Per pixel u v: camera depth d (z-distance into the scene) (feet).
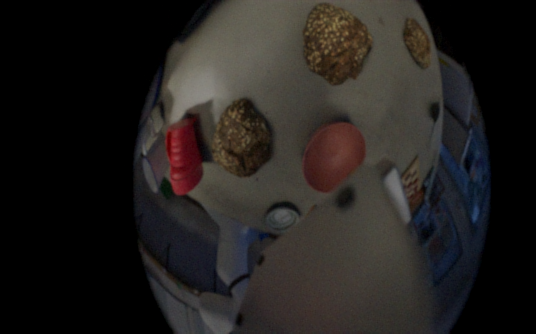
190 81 0.221
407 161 1.049
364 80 0.511
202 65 0.220
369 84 0.527
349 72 0.424
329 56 0.342
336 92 0.547
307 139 0.694
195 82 0.250
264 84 0.445
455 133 1.190
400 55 0.366
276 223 1.091
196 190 0.652
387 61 0.418
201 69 0.230
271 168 0.758
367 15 0.231
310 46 0.325
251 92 0.447
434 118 0.646
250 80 0.408
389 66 0.438
